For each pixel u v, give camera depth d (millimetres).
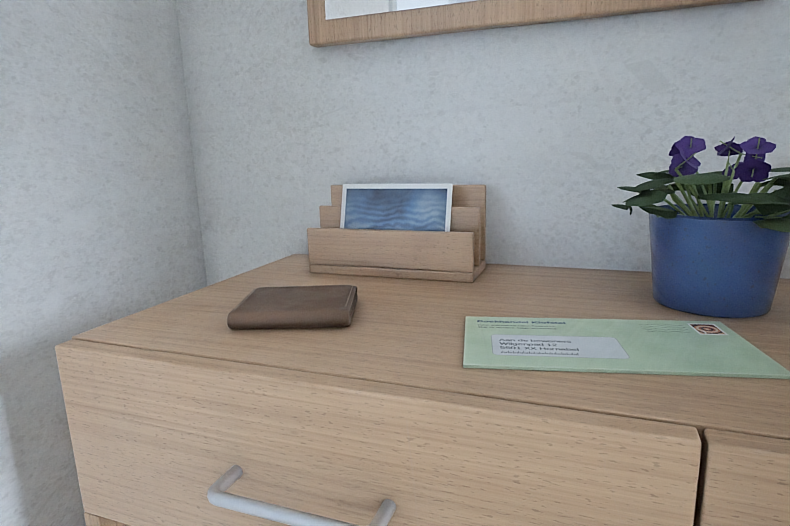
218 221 858
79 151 660
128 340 454
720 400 320
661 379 350
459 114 684
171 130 802
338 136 751
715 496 282
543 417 309
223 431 401
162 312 531
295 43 744
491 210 696
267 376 377
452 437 332
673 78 591
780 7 544
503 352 396
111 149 704
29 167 602
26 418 613
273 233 825
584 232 660
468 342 418
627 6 572
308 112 760
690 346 397
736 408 310
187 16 797
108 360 430
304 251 812
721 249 449
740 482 276
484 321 467
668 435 286
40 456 631
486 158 683
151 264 778
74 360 445
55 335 642
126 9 715
